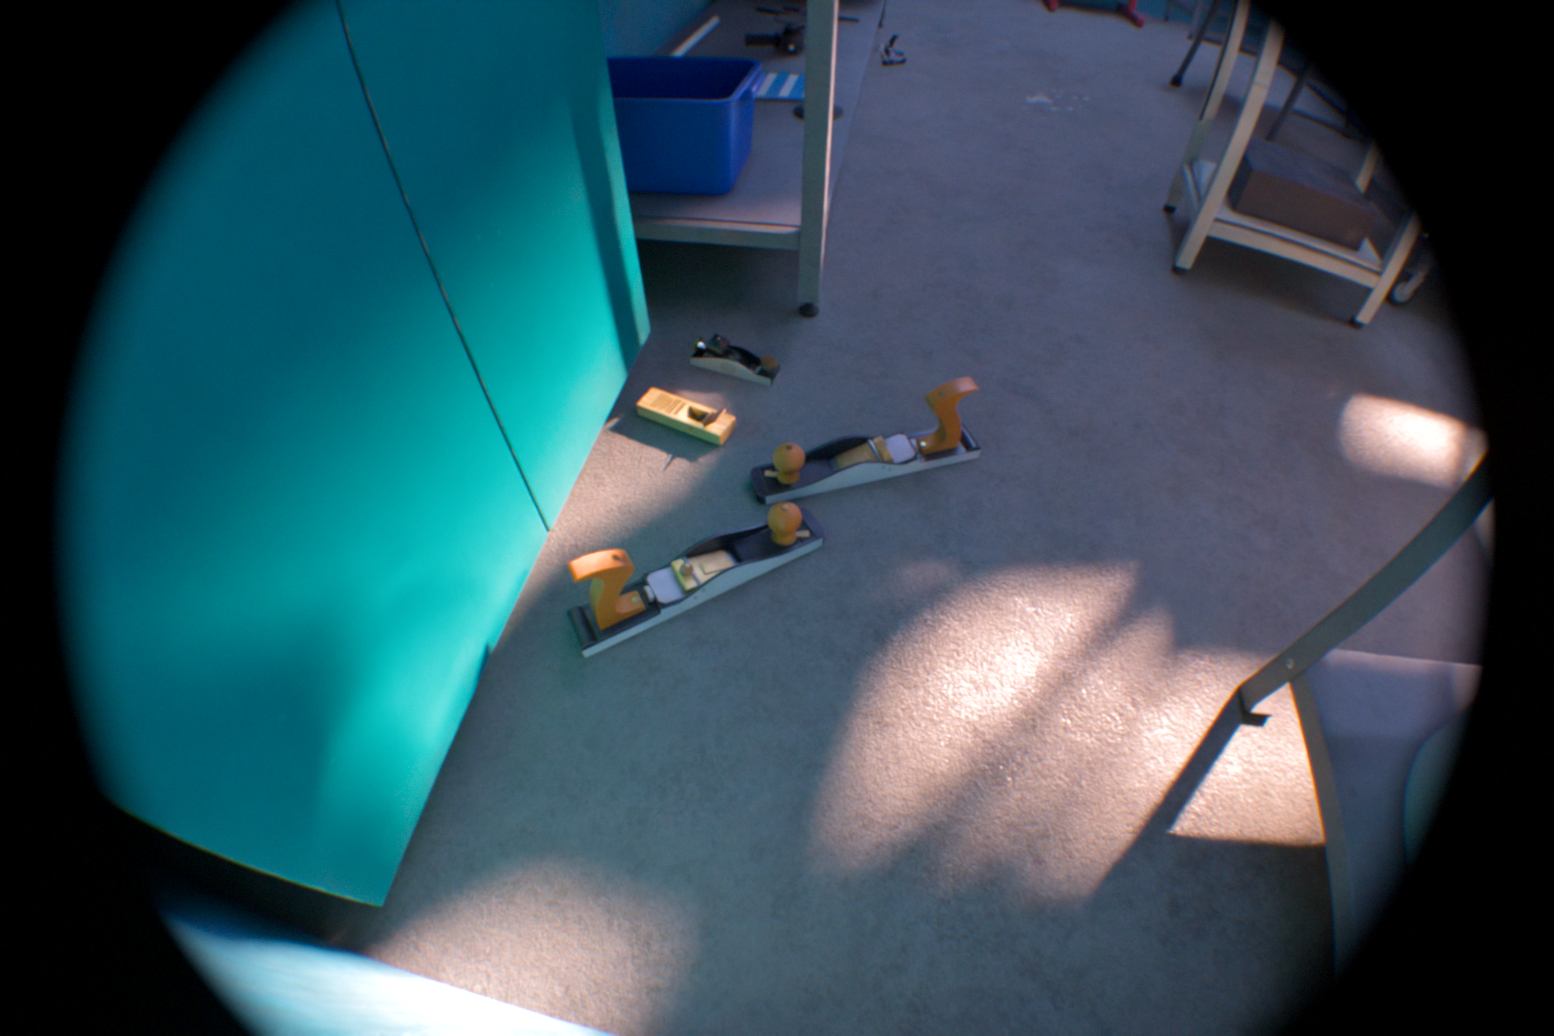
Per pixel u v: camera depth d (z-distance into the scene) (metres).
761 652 0.766
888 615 0.797
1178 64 2.592
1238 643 0.766
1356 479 0.946
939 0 3.179
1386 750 0.552
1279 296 1.290
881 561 0.849
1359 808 0.519
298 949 0.440
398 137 0.431
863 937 0.579
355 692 0.481
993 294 1.250
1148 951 0.560
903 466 0.931
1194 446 0.987
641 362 1.114
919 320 1.191
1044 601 0.809
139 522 0.288
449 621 0.605
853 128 1.821
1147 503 0.911
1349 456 0.979
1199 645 0.766
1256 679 0.691
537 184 0.639
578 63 0.668
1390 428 1.028
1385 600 0.509
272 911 0.573
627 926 0.585
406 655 0.543
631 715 0.718
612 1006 0.541
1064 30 2.845
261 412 0.362
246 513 0.361
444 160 0.488
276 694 0.400
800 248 1.090
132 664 0.289
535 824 0.643
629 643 0.774
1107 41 2.760
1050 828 0.638
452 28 0.455
